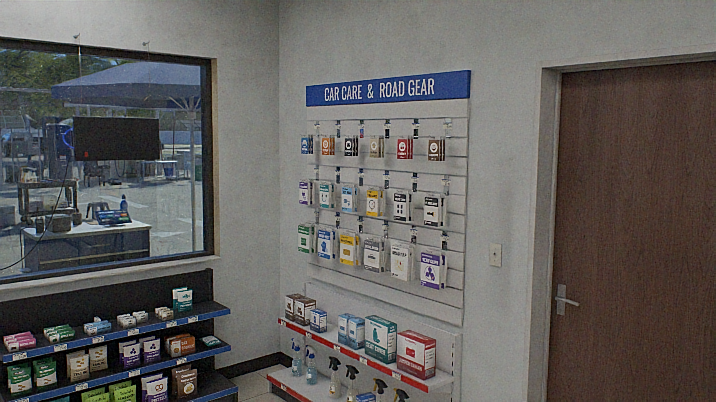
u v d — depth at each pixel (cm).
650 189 241.4
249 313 424.5
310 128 394.0
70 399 340.0
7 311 314.6
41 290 332.0
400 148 313.4
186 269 389.1
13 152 1915.3
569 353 274.6
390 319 339.0
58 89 439.4
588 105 259.9
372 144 330.6
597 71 255.8
